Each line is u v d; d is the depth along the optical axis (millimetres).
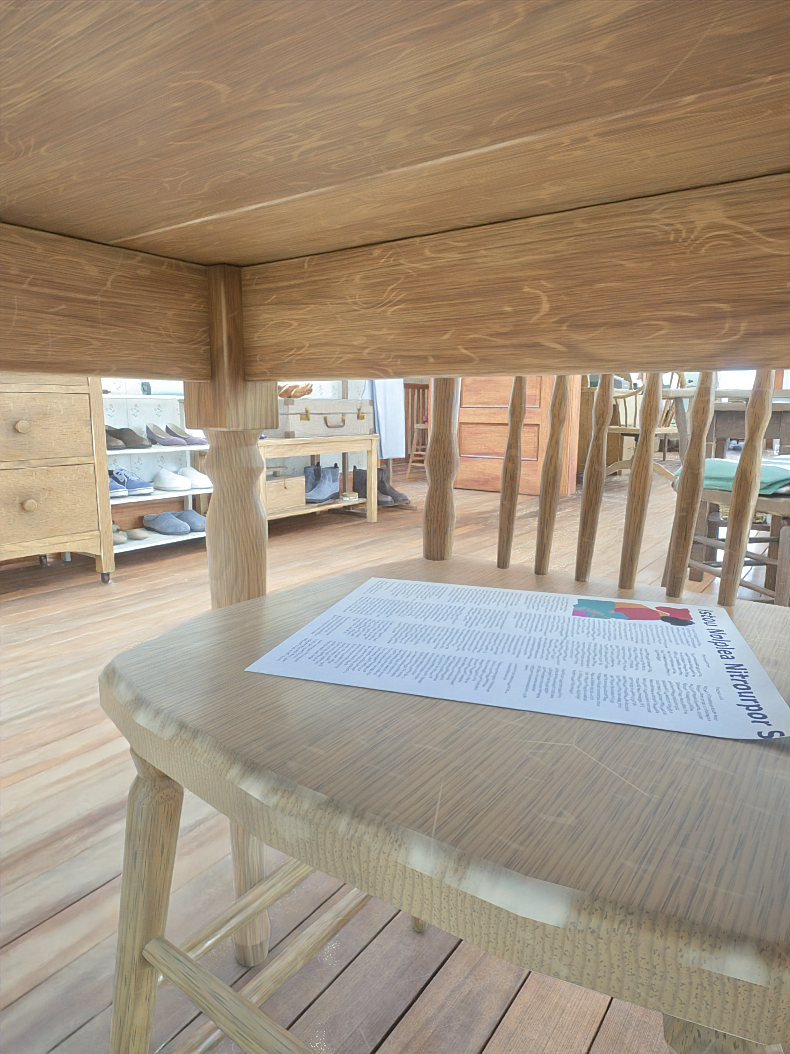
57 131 296
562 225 410
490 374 453
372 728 305
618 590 538
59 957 726
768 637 429
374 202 397
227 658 389
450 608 485
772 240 347
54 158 328
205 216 428
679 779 264
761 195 347
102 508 2181
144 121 285
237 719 313
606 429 563
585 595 523
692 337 376
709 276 366
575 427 4553
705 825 235
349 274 511
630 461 5075
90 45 225
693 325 375
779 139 301
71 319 485
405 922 778
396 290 488
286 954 564
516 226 427
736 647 407
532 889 207
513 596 517
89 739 1199
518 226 427
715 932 189
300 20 210
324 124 287
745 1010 182
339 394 3872
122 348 519
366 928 768
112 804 1004
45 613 1922
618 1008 668
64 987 689
